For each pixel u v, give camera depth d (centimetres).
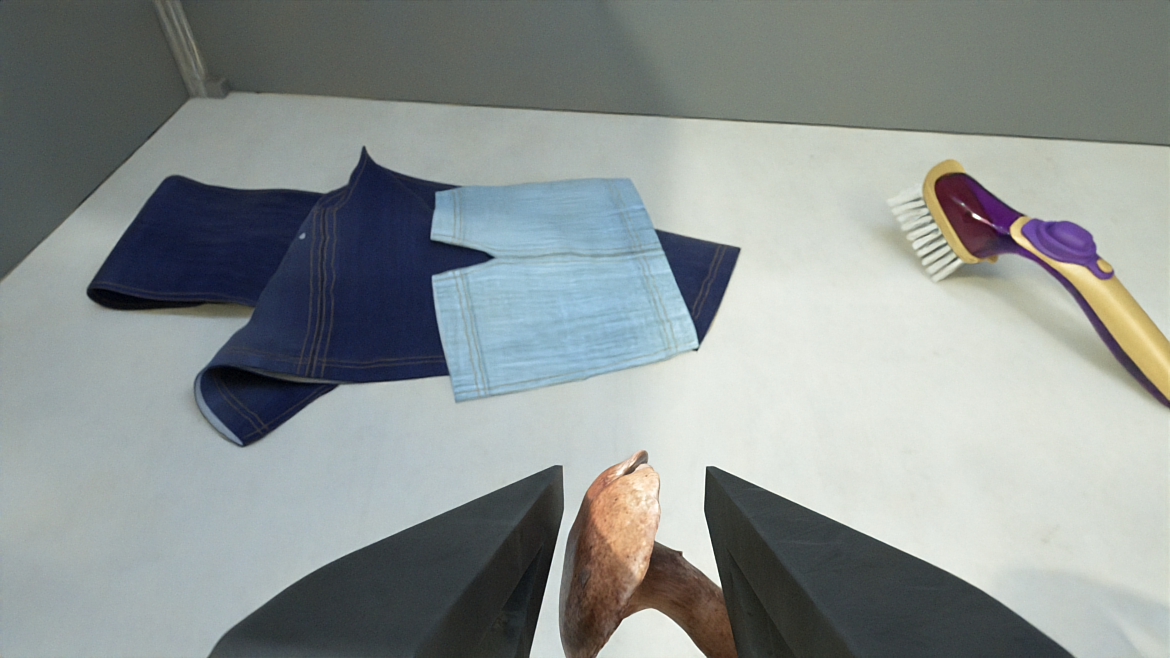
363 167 64.5
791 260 63.9
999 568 44.1
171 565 44.9
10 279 63.6
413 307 58.6
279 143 78.2
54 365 56.5
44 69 65.8
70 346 57.9
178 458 50.4
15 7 62.5
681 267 63.1
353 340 57.0
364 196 63.3
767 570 9.9
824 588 8.4
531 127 79.8
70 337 58.6
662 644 41.2
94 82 71.5
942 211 57.8
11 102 62.9
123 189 72.7
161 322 59.6
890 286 61.5
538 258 62.1
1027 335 57.4
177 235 62.7
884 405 52.8
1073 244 52.1
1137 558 44.4
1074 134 76.2
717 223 67.7
